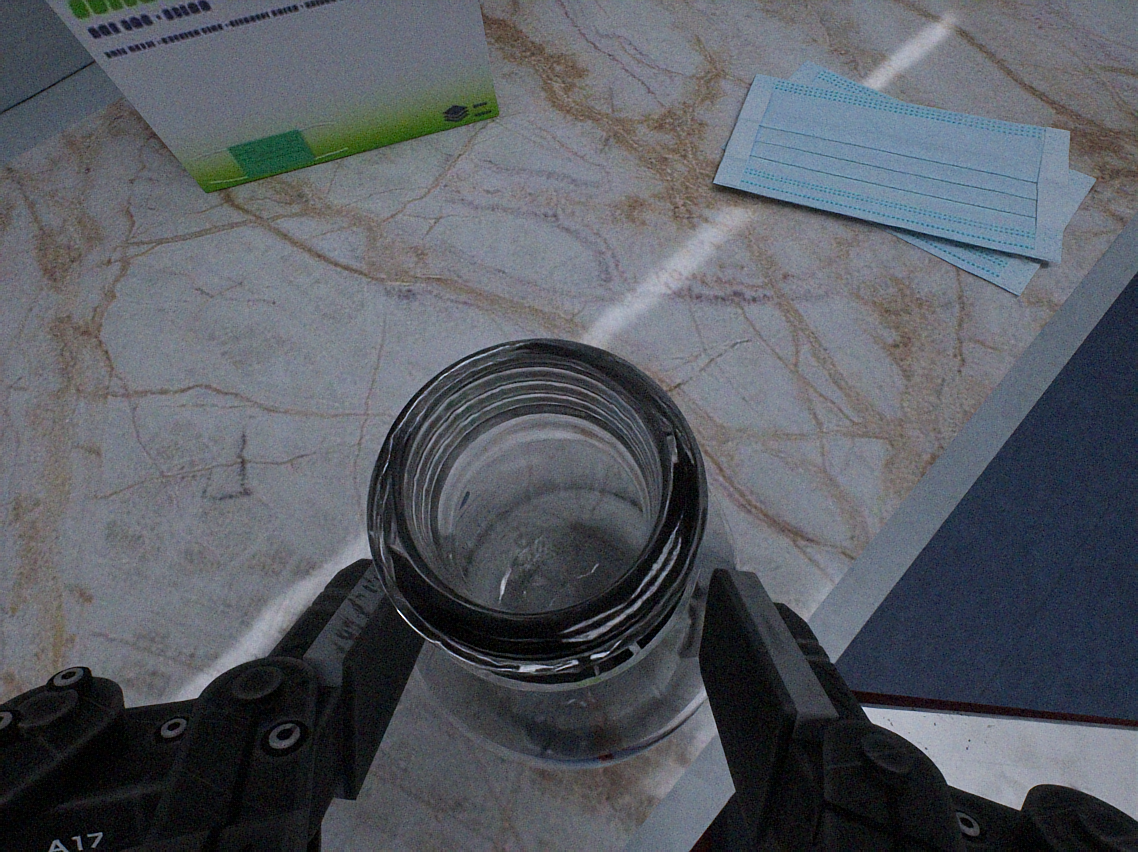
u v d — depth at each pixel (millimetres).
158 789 54
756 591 93
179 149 312
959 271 279
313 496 254
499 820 198
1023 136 305
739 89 345
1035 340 262
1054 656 992
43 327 306
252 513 253
